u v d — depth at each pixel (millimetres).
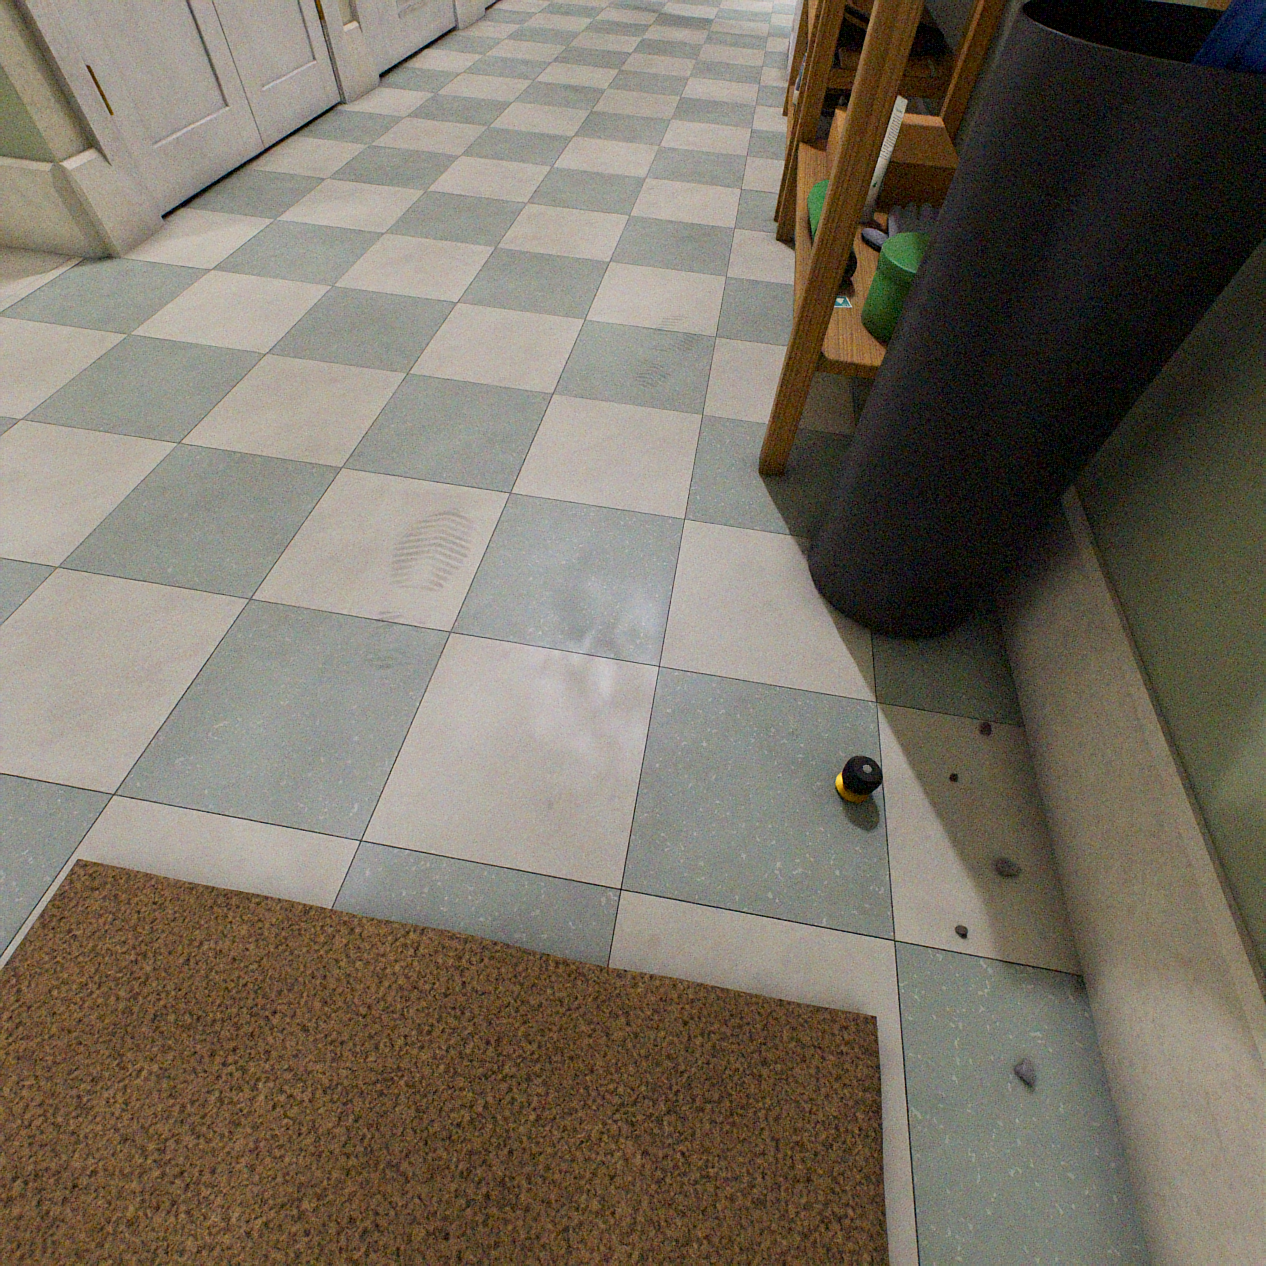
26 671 618
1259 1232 341
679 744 605
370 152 1491
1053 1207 417
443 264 1170
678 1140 420
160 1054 435
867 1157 415
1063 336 422
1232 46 310
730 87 1968
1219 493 467
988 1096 451
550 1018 453
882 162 888
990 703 651
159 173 1198
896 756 609
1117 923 475
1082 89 346
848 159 564
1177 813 445
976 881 542
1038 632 639
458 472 826
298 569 713
